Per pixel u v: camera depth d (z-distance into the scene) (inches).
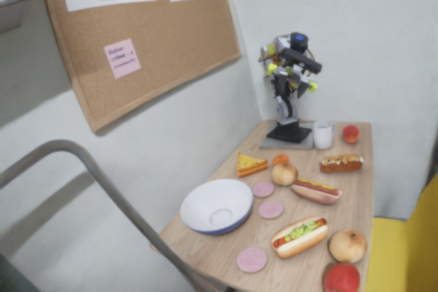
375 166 42.02
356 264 16.55
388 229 28.45
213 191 28.78
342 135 35.80
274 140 39.05
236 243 22.77
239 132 43.05
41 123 14.95
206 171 35.10
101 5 17.37
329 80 38.52
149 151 25.57
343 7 29.97
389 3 25.37
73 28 15.61
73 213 17.75
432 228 19.28
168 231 26.61
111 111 20.40
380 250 26.59
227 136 39.58
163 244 15.81
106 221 20.87
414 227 24.03
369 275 24.17
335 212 22.61
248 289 17.72
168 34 25.55
